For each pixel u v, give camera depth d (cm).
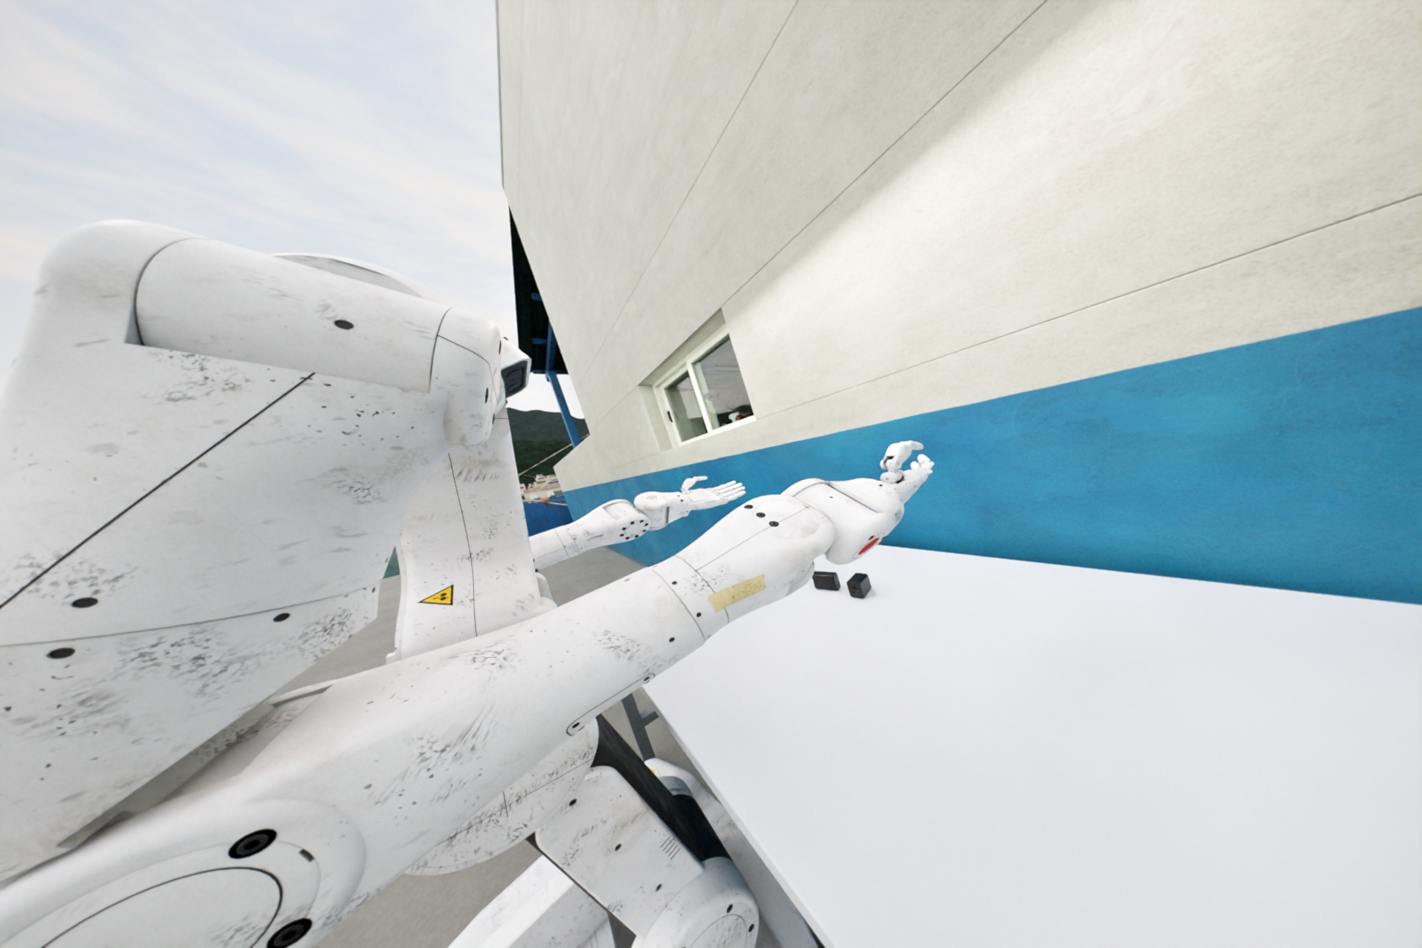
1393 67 33.2
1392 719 26.6
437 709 13.3
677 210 125.8
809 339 97.0
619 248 170.5
